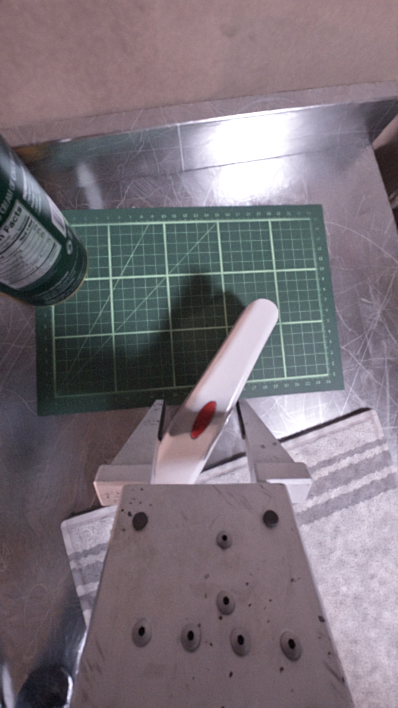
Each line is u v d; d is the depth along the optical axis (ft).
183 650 0.244
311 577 0.291
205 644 0.247
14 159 0.408
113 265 0.749
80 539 0.671
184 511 0.354
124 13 0.503
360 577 0.720
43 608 0.662
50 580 0.670
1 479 0.683
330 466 0.741
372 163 0.859
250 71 0.667
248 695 0.220
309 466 0.737
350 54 0.677
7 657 0.645
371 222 0.838
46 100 0.626
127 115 0.629
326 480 0.737
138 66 0.600
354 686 0.691
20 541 0.672
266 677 0.229
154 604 0.272
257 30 0.580
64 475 0.696
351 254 0.822
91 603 0.660
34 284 0.573
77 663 0.656
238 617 0.263
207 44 0.587
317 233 0.808
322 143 0.814
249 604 0.272
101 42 0.540
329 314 0.787
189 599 0.276
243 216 0.794
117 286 0.744
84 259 0.710
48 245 0.526
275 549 0.315
